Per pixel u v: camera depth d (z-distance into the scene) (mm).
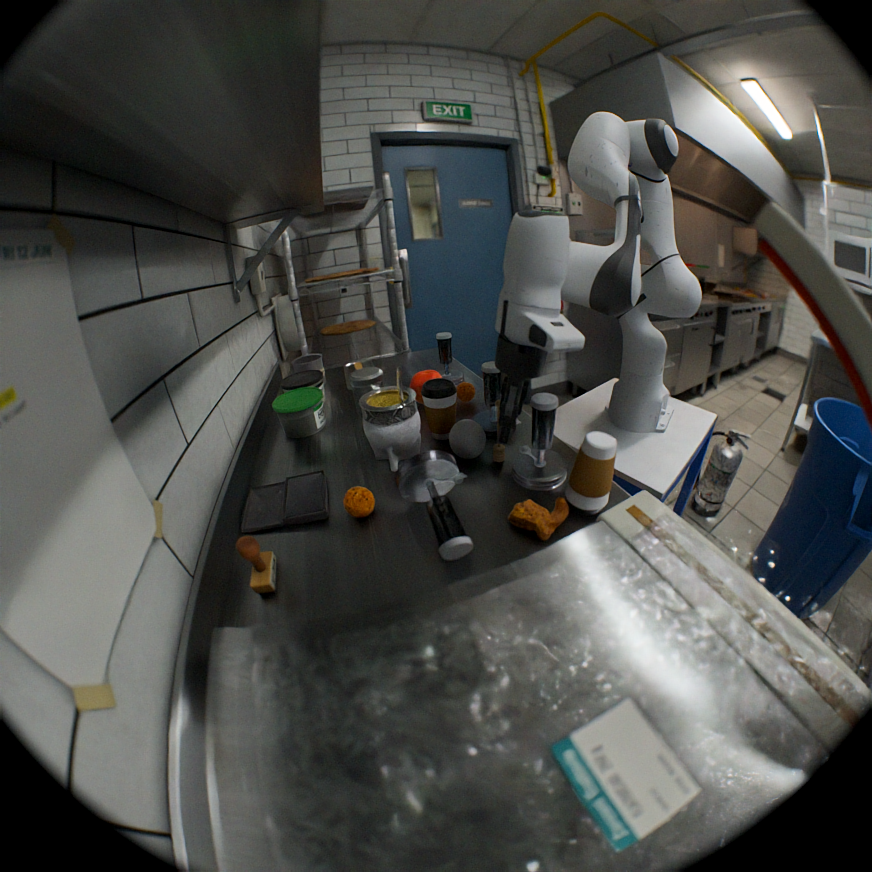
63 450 129
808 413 1242
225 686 155
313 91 187
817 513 507
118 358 229
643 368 634
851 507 349
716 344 2382
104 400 199
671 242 515
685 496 784
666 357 1955
